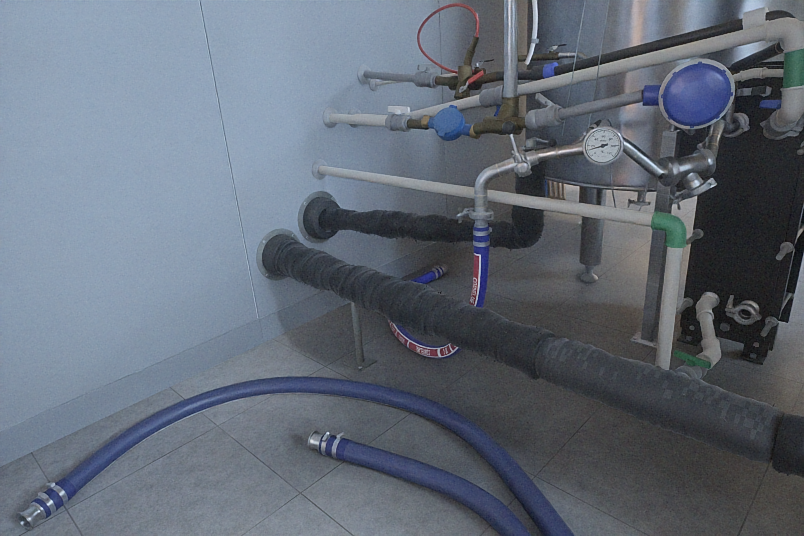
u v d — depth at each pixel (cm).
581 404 153.3
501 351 128.7
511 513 113.2
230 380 177.8
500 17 262.8
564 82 146.0
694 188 128.0
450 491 122.0
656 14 179.5
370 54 208.9
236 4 166.5
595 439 139.5
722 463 128.7
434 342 191.8
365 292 159.4
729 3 173.8
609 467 130.0
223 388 164.4
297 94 189.0
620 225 297.4
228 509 126.0
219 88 168.2
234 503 127.6
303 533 118.1
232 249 183.1
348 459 135.5
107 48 143.6
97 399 160.5
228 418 158.6
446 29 237.0
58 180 141.8
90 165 146.5
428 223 183.1
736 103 152.8
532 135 235.7
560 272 242.4
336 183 210.0
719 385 157.1
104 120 146.7
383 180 178.1
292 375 178.0
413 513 121.1
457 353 170.6
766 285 161.9
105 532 122.2
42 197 140.0
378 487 129.2
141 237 160.3
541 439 140.9
